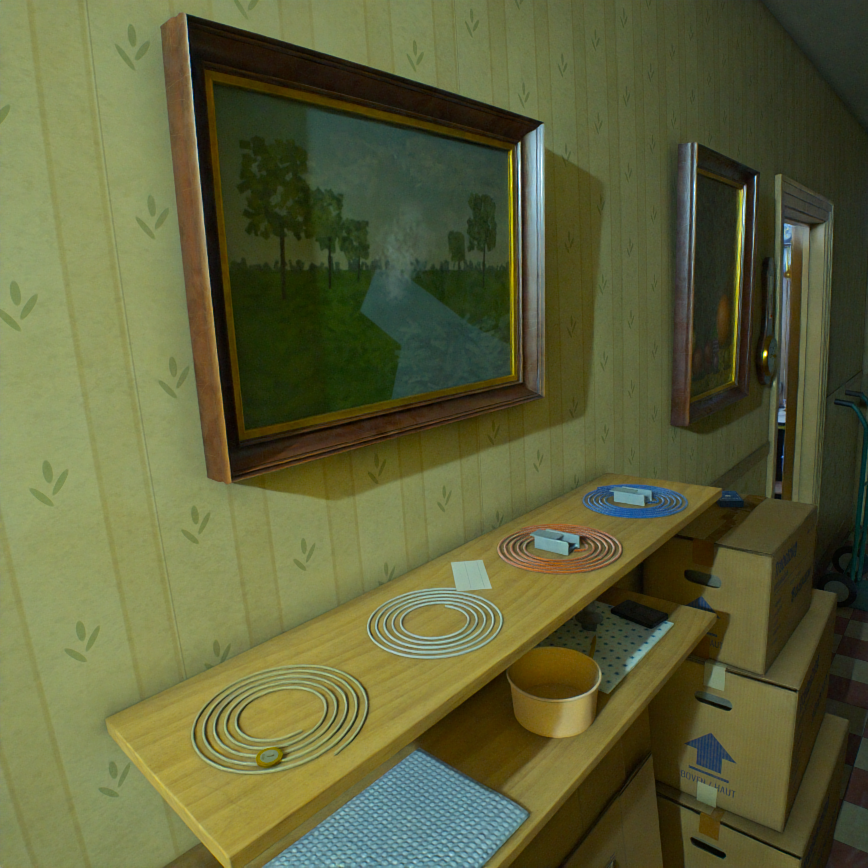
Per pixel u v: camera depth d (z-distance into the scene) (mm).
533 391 1049
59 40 511
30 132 504
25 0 488
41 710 549
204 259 577
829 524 3661
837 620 3115
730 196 1744
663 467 1585
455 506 970
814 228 2903
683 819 1487
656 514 1054
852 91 2893
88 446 564
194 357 625
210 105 592
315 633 737
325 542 784
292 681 636
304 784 492
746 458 2136
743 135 1868
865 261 3942
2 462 513
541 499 1157
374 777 853
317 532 773
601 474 1329
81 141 534
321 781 495
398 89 740
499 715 970
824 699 1686
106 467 578
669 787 1542
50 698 555
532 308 1017
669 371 1561
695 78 1551
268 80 630
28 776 543
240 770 508
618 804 1161
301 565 759
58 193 525
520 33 991
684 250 1484
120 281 572
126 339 582
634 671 1058
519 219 980
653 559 1478
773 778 1348
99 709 589
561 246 1134
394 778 842
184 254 600
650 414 1494
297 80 654
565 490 1220
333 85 686
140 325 590
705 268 1650
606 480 1281
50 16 503
